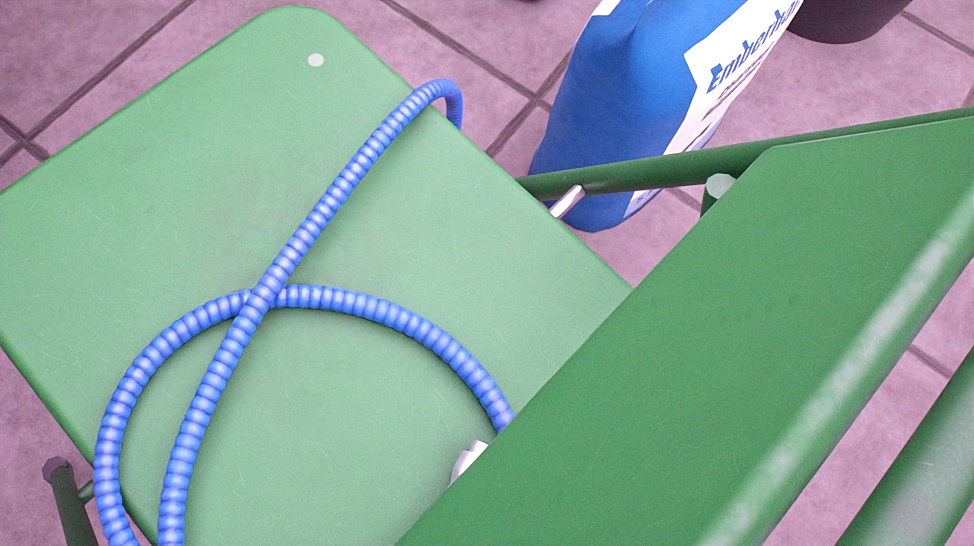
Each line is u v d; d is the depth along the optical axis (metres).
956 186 0.371
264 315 0.625
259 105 0.708
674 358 0.394
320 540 0.557
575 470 0.369
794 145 0.500
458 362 0.601
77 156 0.678
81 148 0.681
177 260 0.641
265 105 0.708
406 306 0.633
